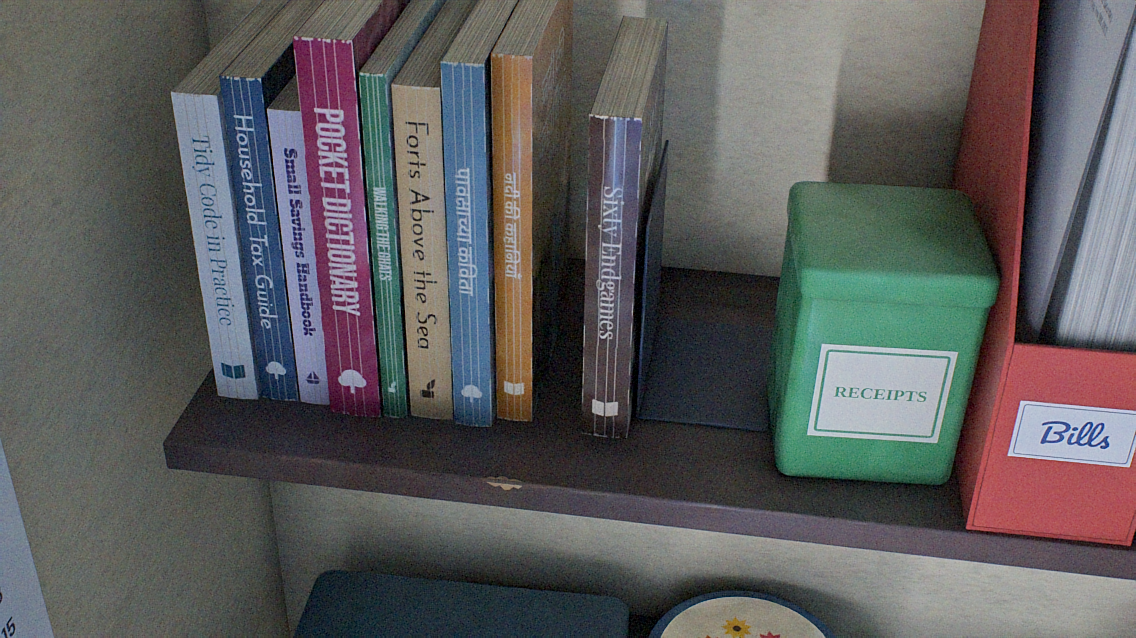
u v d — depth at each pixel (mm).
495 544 1131
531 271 753
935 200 754
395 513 1130
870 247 709
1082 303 664
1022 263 723
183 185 905
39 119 715
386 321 774
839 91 872
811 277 693
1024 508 722
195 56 903
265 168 739
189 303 933
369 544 1154
